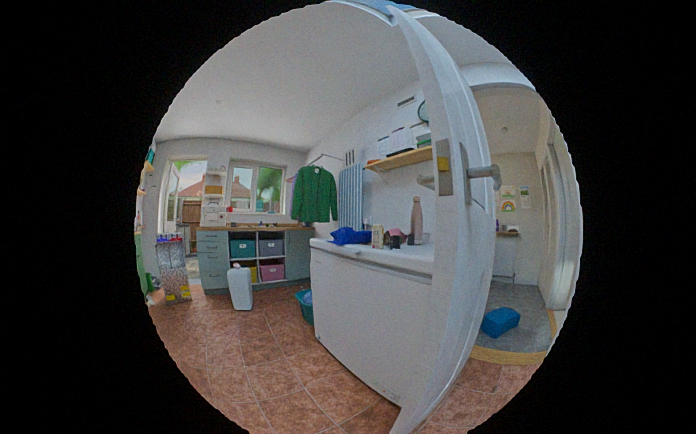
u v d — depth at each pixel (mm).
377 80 1194
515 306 1285
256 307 1548
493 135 1677
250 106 1350
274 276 2193
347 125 1932
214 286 1544
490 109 1178
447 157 200
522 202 1887
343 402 584
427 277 505
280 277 2259
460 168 207
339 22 485
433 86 197
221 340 843
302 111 1673
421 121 1155
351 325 798
